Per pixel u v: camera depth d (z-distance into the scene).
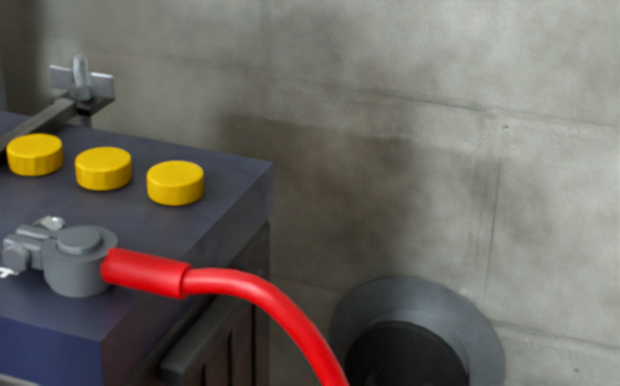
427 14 0.858
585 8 0.810
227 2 0.920
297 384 1.078
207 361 0.518
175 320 0.478
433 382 0.961
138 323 0.444
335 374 0.429
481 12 0.841
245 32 0.926
